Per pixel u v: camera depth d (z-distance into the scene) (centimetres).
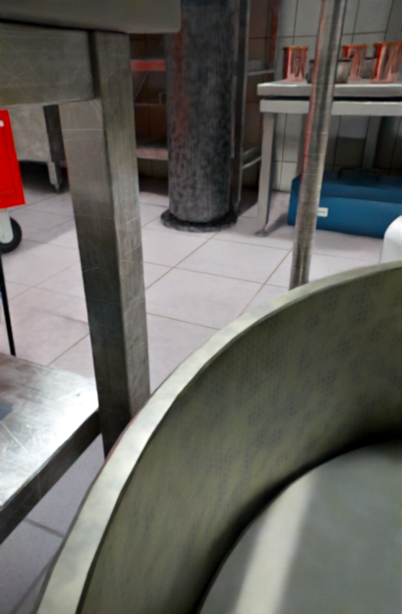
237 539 36.3
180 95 160.8
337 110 144.4
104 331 42.0
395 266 37.2
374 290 37.0
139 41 230.6
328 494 39.7
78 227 38.1
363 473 41.7
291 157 223.3
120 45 33.0
